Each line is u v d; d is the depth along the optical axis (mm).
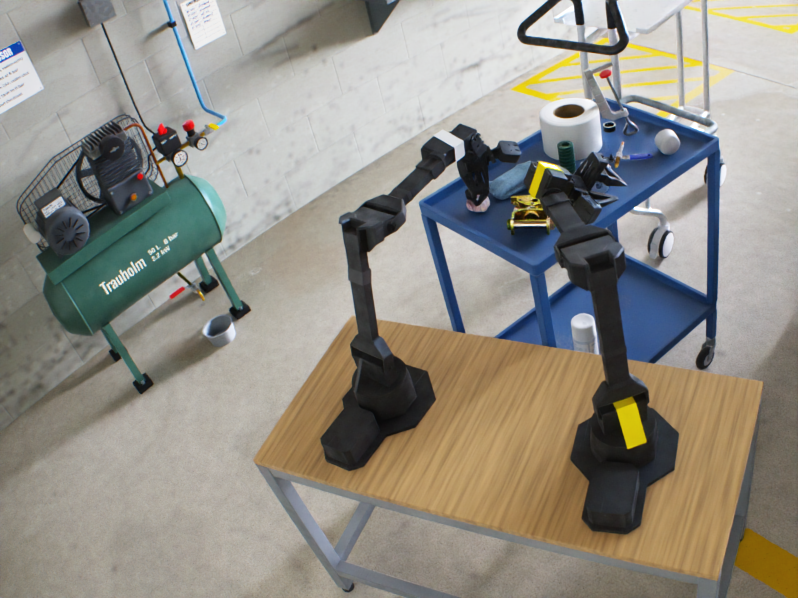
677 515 1424
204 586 2117
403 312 2862
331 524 2235
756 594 1924
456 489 1526
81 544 2262
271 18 2914
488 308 2818
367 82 3450
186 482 2408
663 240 2822
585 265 1255
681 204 3126
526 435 1601
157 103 2705
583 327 2037
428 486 1539
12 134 2293
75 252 2340
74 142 2500
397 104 3645
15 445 2634
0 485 2490
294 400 1752
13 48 2162
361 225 1427
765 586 1936
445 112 3899
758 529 2058
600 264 1284
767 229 2952
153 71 2627
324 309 2937
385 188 3497
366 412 1624
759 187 3155
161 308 3106
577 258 1274
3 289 2502
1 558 2246
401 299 2917
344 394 1746
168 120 2778
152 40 2560
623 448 1449
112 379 2826
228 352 2838
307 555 2166
